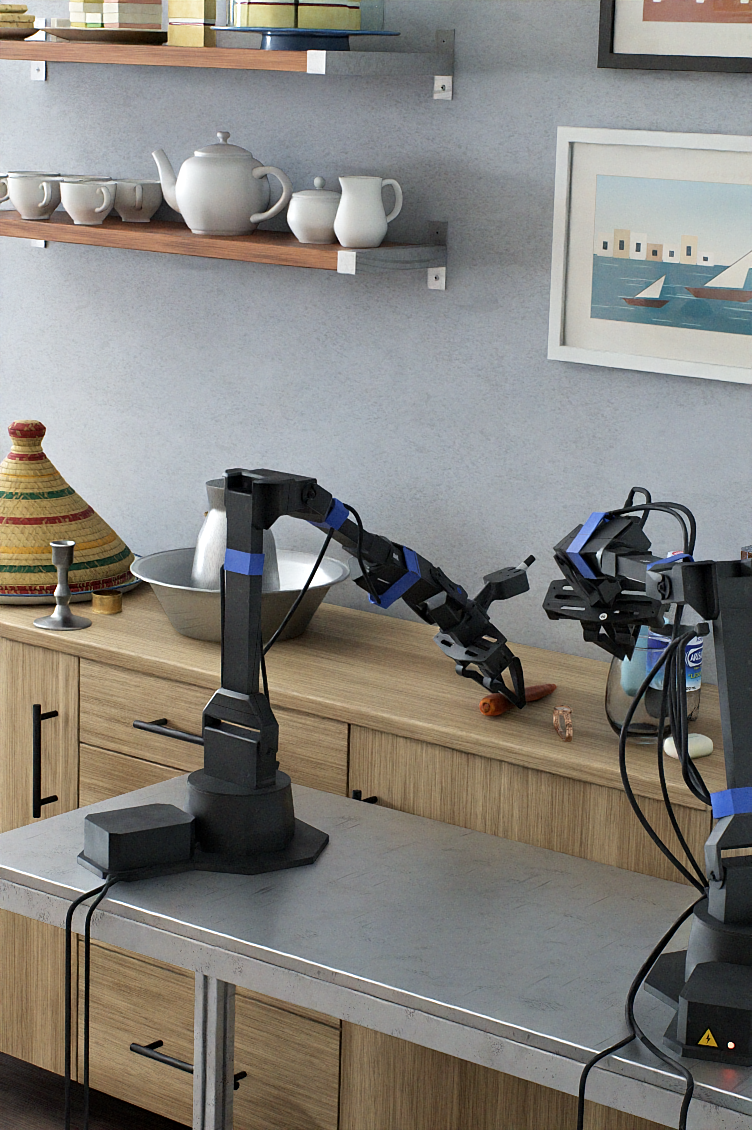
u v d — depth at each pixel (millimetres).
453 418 3592
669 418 3361
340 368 3712
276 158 3733
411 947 2636
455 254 3548
